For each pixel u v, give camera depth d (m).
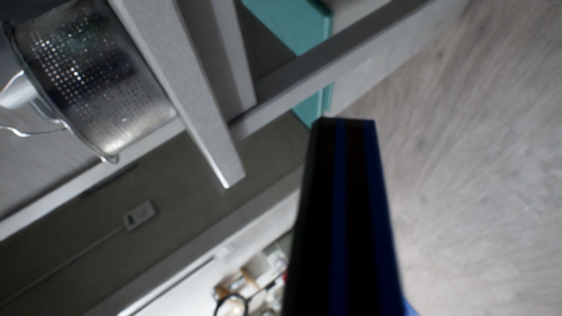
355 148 0.067
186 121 0.244
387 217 0.051
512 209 1.283
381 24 0.375
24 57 0.223
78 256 2.142
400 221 2.236
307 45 0.665
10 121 0.735
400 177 1.896
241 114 0.335
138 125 0.268
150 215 2.209
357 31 0.373
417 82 1.337
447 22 0.951
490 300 1.810
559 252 1.203
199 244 2.093
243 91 0.309
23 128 0.764
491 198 1.349
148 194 2.315
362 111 1.843
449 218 1.699
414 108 1.444
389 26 0.373
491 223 1.437
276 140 2.417
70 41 0.228
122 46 0.235
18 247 2.226
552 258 1.248
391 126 1.679
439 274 2.181
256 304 4.998
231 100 0.308
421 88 1.336
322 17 0.563
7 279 2.130
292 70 0.356
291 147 2.377
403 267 2.692
